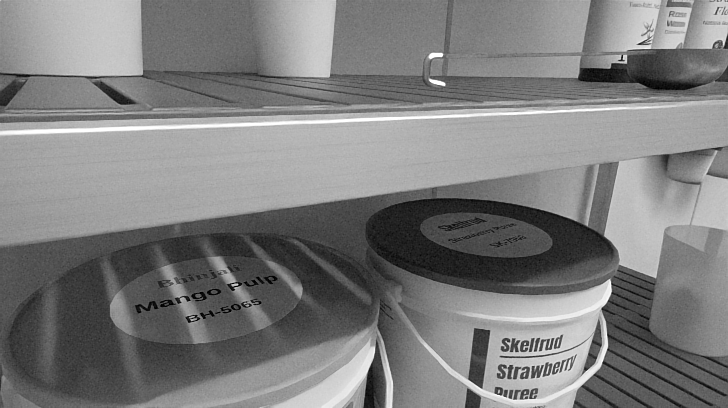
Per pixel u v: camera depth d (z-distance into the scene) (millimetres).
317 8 485
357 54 764
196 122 165
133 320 368
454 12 843
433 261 497
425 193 925
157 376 305
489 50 912
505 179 1039
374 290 425
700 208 1600
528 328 469
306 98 251
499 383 492
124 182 155
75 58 348
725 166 1327
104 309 383
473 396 503
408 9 791
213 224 713
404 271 501
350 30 746
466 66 892
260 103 199
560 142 272
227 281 437
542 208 1139
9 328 351
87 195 151
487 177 247
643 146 320
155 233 671
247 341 346
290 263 480
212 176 170
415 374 530
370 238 553
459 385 503
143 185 159
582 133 281
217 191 173
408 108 231
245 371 313
